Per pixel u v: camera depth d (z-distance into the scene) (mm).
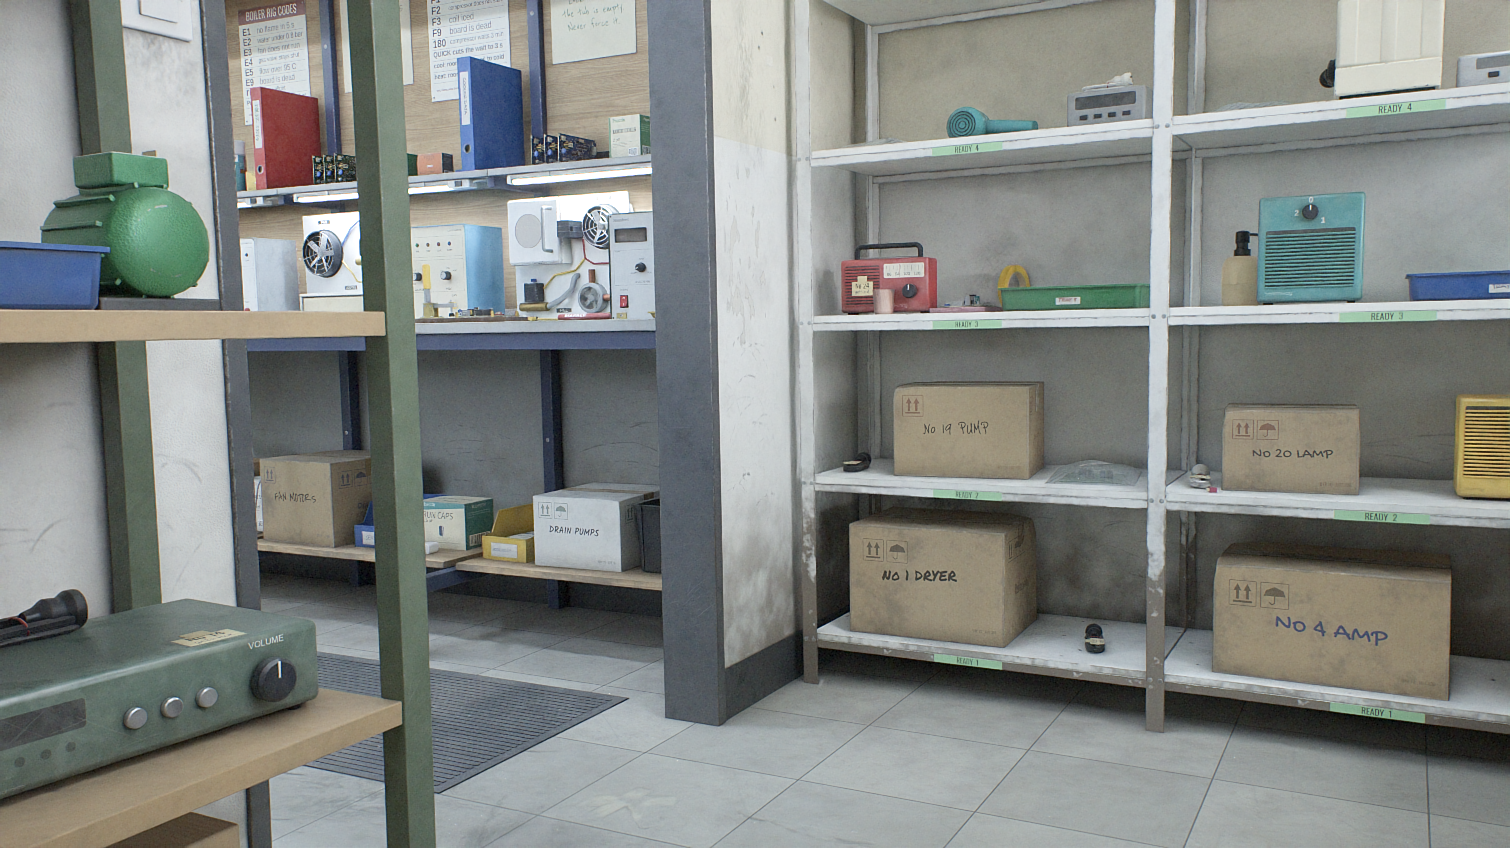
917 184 2980
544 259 3213
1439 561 2384
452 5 3573
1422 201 2487
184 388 1395
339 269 3632
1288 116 2227
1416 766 2239
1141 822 2001
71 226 1041
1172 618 2787
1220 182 2659
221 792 964
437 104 3637
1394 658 2263
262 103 3651
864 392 3095
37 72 1244
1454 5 2434
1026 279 2855
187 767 975
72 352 1281
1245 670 2389
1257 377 2658
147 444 1315
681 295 2452
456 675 2900
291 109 3744
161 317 906
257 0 3943
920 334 3010
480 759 2333
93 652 1019
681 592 2515
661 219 2458
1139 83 2719
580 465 3536
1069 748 2345
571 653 3085
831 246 2938
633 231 2990
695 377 2453
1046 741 2385
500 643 3197
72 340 848
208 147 1416
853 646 2733
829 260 2930
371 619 3494
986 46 2872
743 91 2531
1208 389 2707
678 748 2379
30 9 1237
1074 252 2817
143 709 978
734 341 2526
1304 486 2347
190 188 1396
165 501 1378
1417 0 2145
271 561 4184
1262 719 2501
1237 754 2304
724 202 2474
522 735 2460
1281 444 2357
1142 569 2809
